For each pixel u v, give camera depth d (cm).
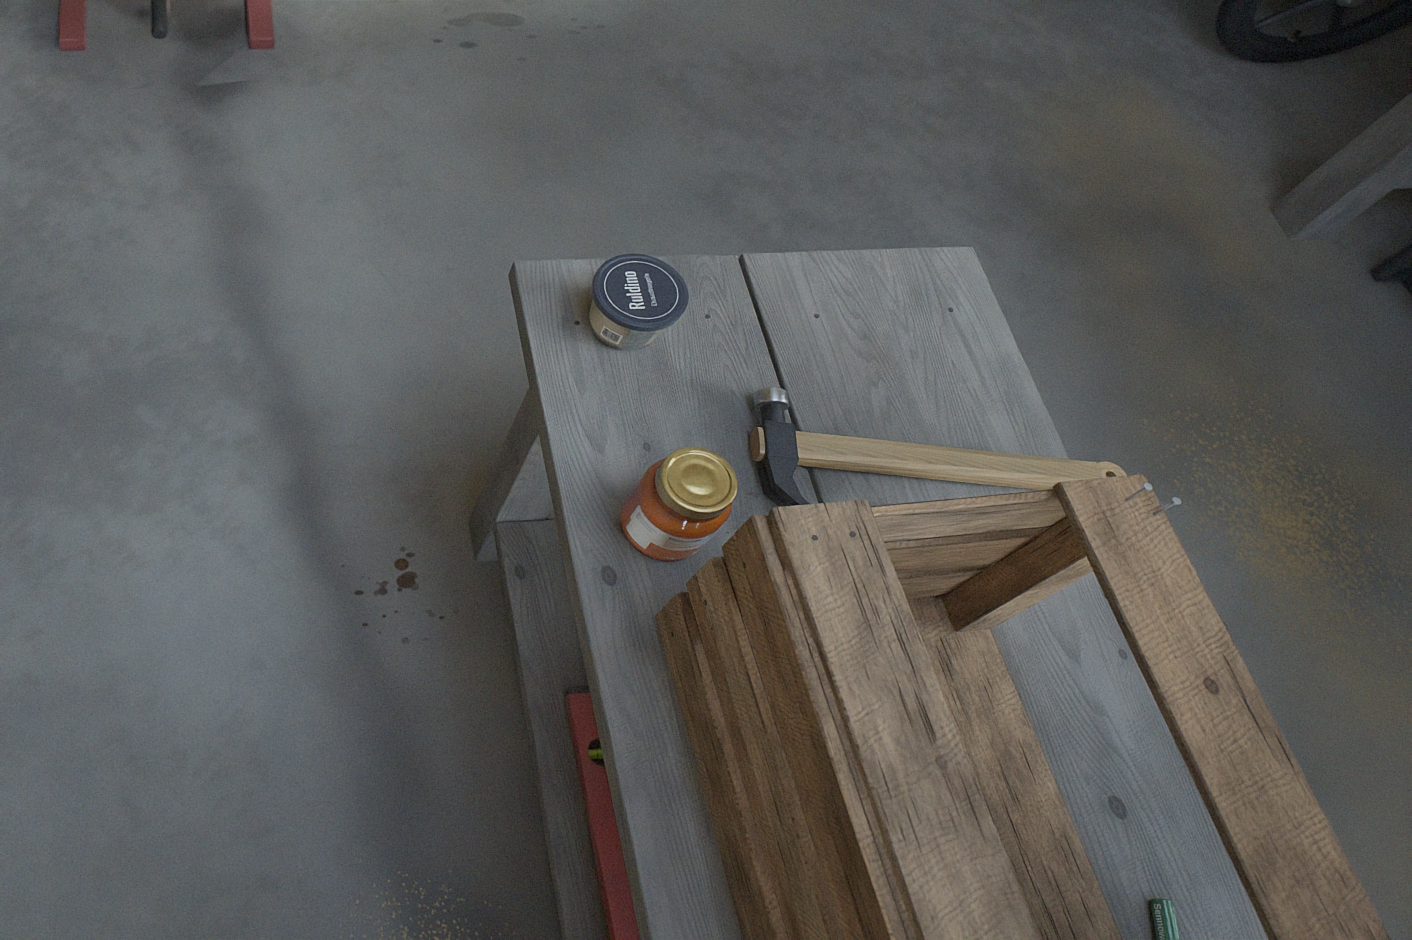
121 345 185.9
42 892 144.4
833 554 83.6
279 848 149.3
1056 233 215.1
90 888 145.0
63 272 192.2
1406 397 202.3
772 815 85.8
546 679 148.0
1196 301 209.5
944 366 123.8
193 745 155.0
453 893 148.3
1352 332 208.9
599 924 133.7
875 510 87.1
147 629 162.5
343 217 203.0
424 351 190.2
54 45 218.3
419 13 231.0
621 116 221.2
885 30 240.1
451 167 211.0
